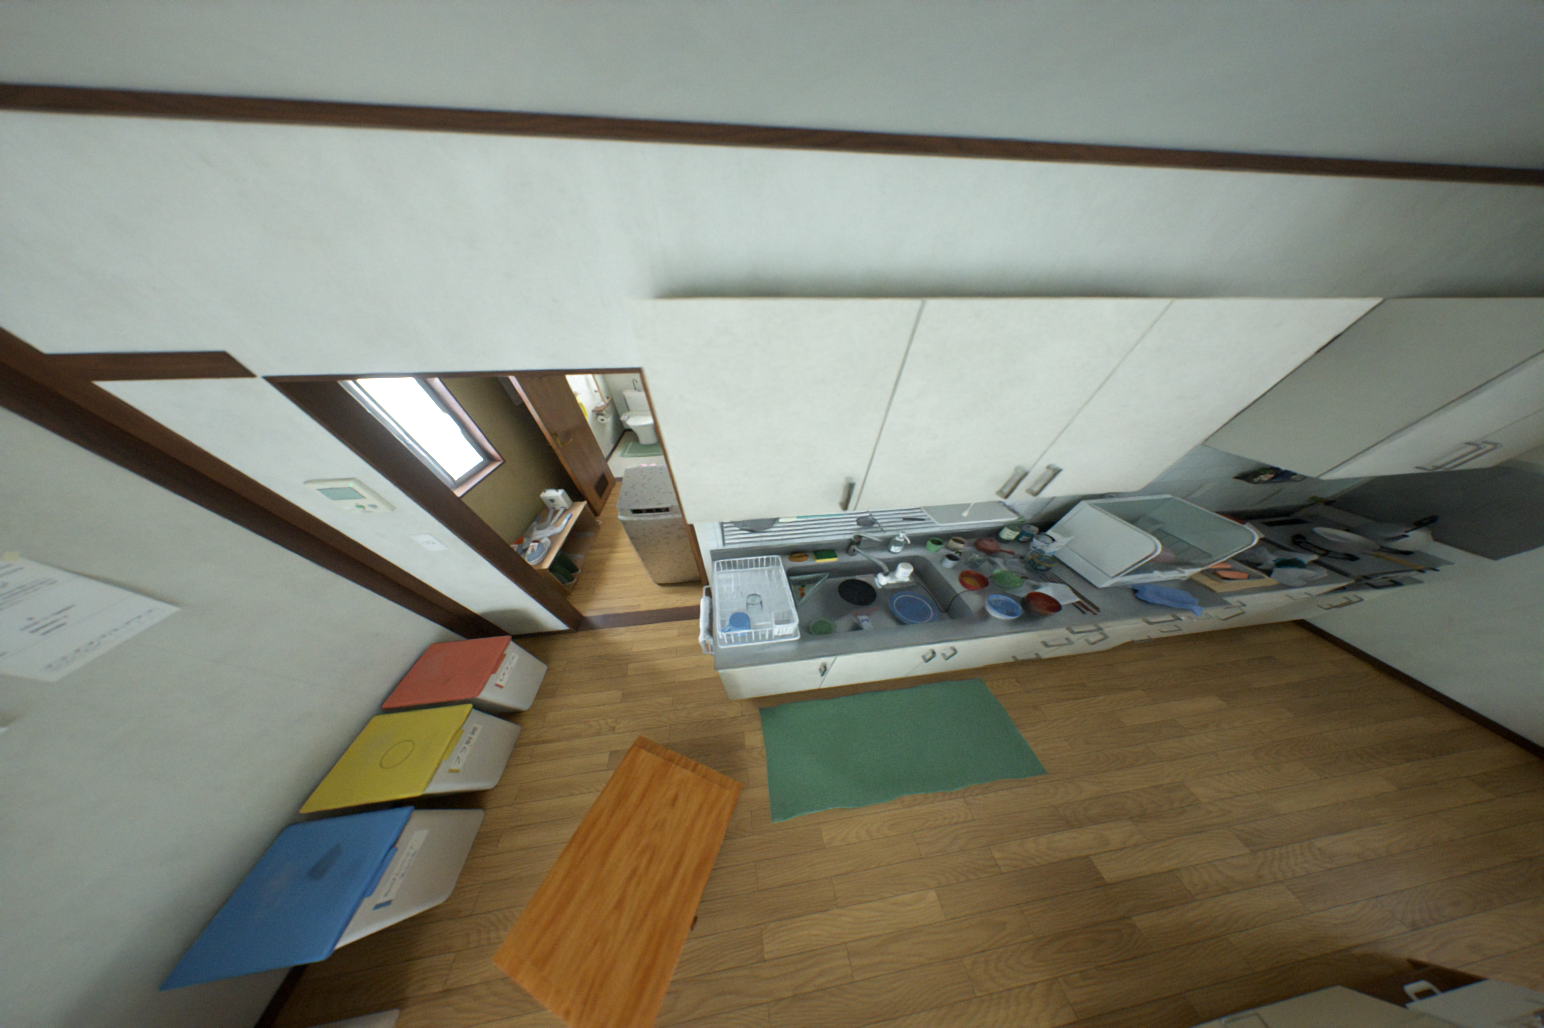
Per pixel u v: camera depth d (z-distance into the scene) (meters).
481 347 0.749
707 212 0.623
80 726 0.693
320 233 0.581
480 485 1.899
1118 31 0.350
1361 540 1.541
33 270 0.572
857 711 1.574
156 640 0.795
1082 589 1.366
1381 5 0.319
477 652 1.416
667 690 1.666
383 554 1.235
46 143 0.478
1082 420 0.720
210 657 0.872
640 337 0.481
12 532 0.650
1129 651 1.847
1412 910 1.065
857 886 1.109
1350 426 1.014
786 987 0.947
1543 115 0.512
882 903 1.078
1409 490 1.622
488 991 0.942
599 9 0.322
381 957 0.991
